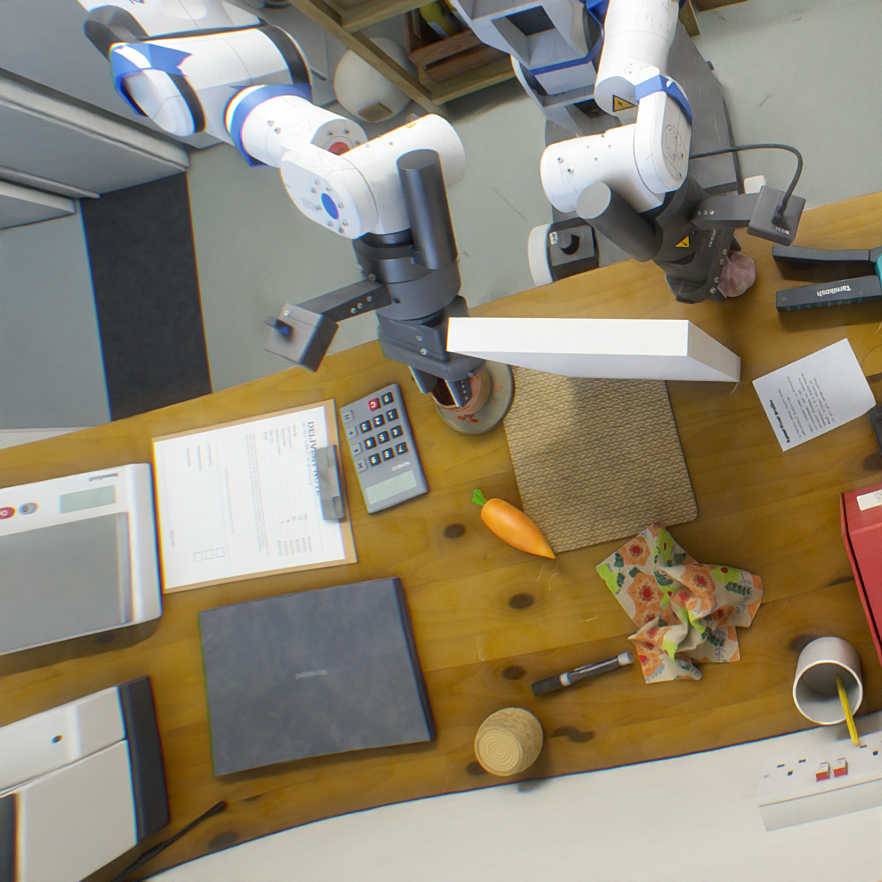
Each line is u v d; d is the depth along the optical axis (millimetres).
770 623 826
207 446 840
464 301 629
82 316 1771
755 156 1821
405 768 798
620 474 841
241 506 831
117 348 1761
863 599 500
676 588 823
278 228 1802
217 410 849
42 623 776
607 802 710
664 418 848
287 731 782
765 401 854
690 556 833
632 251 628
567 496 837
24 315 1771
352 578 826
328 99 1813
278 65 575
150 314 1773
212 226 1803
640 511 836
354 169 478
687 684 816
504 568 830
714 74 1847
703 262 748
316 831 767
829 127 1831
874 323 865
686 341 558
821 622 826
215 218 1806
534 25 1055
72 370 1753
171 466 836
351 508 836
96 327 1768
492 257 1791
